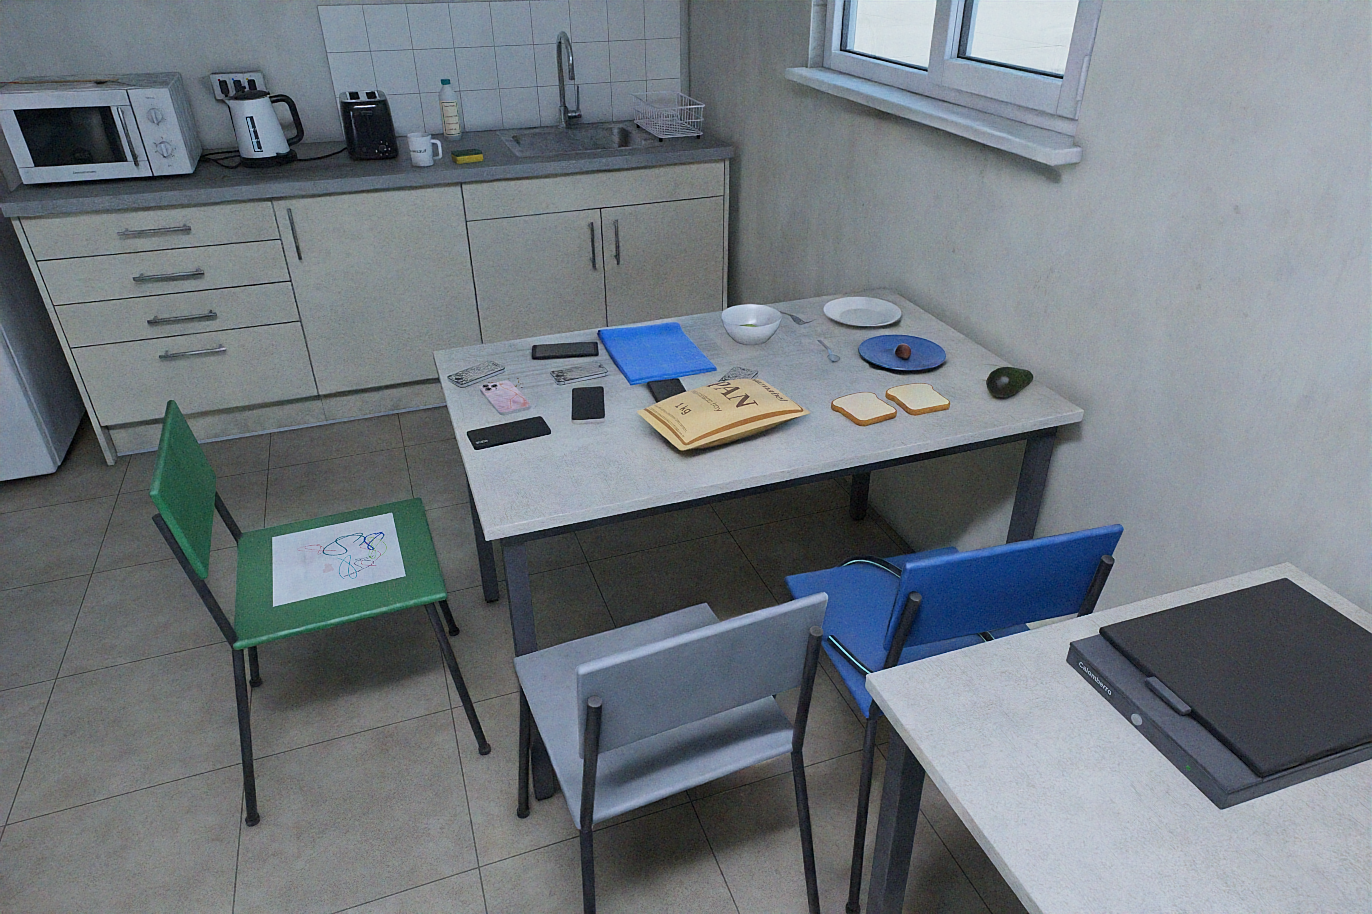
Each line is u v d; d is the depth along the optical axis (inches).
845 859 72.88
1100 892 38.68
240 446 130.75
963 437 72.61
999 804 42.40
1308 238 56.76
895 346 86.79
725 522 113.31
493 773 80.41
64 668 92.51
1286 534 61.69
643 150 131.22
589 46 142.77
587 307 138.86
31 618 99.15
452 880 71.64
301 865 73.01
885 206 100.76
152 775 80.88
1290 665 47.37
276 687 89.74
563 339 89.52
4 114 108.65
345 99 124.30
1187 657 47.86
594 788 52.80
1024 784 43.36
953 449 74.51
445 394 79.32
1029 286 80.96
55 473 124.80
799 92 115.03
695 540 110.07
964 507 96.53
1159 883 39.05
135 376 122.13
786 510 115.50
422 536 80.75
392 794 78.66
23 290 122.95
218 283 120.07
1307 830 41.32
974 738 45.75
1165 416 69.34
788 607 51.05
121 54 124.17
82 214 111.55
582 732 50.00
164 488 63.59
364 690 89.21
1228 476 65.08
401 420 137.17
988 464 91.21
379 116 124.29
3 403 115.72
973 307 89.03
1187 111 63.13
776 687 55.31
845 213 109.33
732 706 54.58
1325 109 54.56
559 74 140.55
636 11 142.70
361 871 72.45
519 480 67.03
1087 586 60.38
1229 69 59.77
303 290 123.96
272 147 121.98
